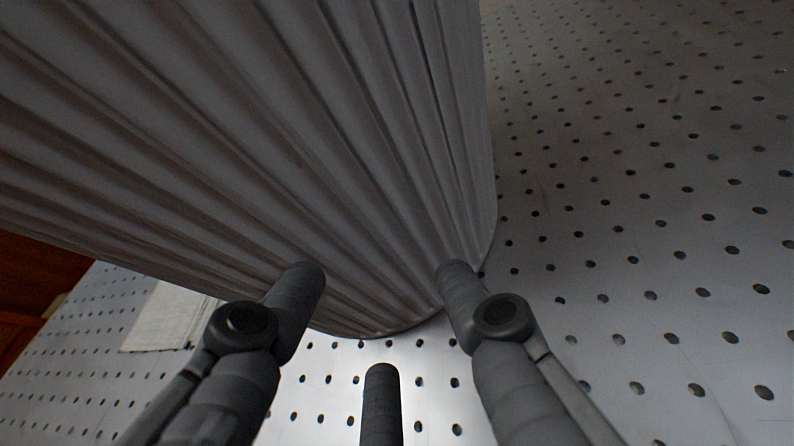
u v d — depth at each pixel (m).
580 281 0.185
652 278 0.171
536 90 0.310
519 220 0.227
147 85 0.053
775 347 0.137
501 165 0.267
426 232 0.133
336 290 0.130
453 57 0.099
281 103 0.065
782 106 0.202
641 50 0.285
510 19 0.426
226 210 0.080
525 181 0.246
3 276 1.323
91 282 0.441
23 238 1.395
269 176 0.075
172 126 0.060
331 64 0.067
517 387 0.051
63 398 0.309
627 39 0.303
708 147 0.204
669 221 0.186
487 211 0.184
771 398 0.130
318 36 0.062
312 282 0.091
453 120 0.110
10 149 0.054
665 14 0.303
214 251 0.090
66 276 1.509
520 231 0.221
